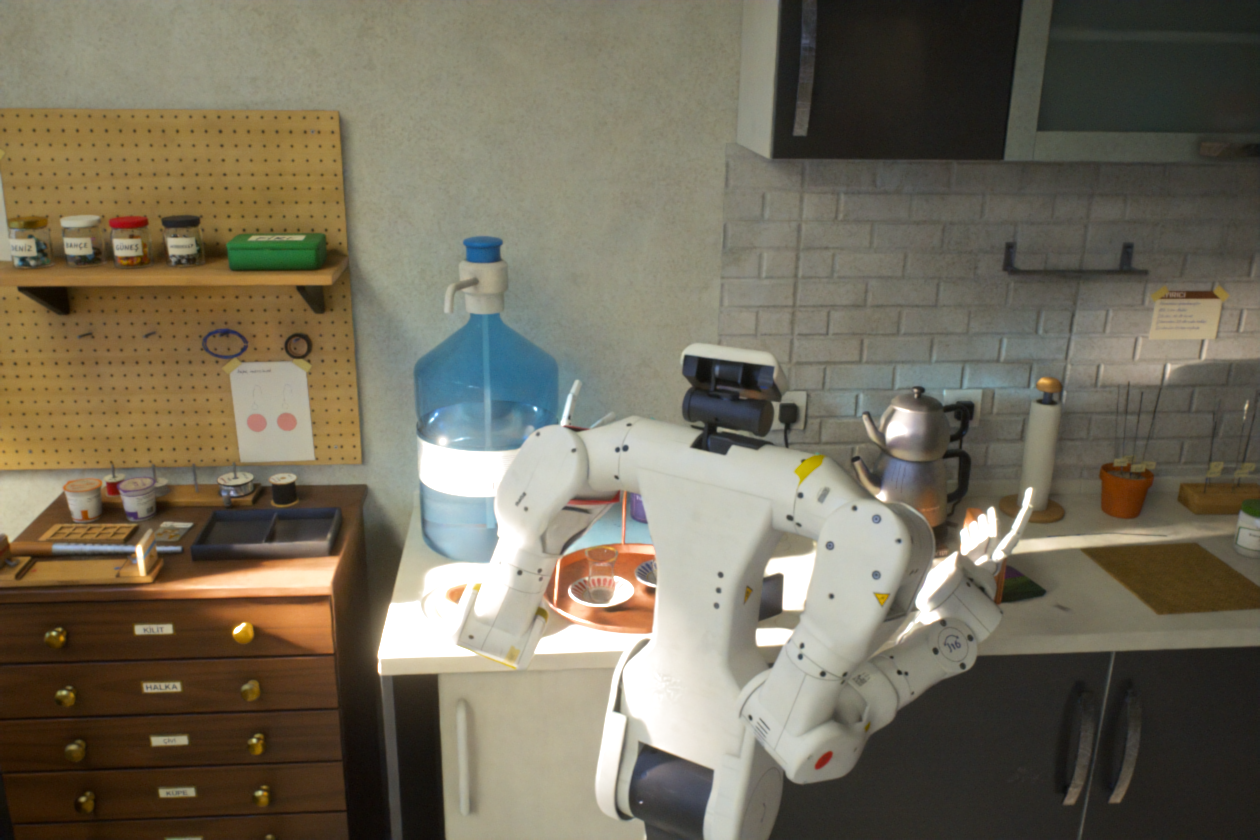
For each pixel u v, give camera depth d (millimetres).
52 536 2007
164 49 1993
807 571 2048
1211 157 1893
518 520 1487
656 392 2285
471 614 1553
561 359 2245
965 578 1569
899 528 1238
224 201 2065
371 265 2151
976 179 2190
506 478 1500
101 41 1979
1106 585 2011
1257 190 2246
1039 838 1990
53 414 2169
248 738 1961
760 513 1344
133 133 2012
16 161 2011
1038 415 2239
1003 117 1841
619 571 2030
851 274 2232
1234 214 2258
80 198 2041
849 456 2362
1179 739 1944
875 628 1247
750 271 2212
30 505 2251
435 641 1791
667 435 1426
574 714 1880
